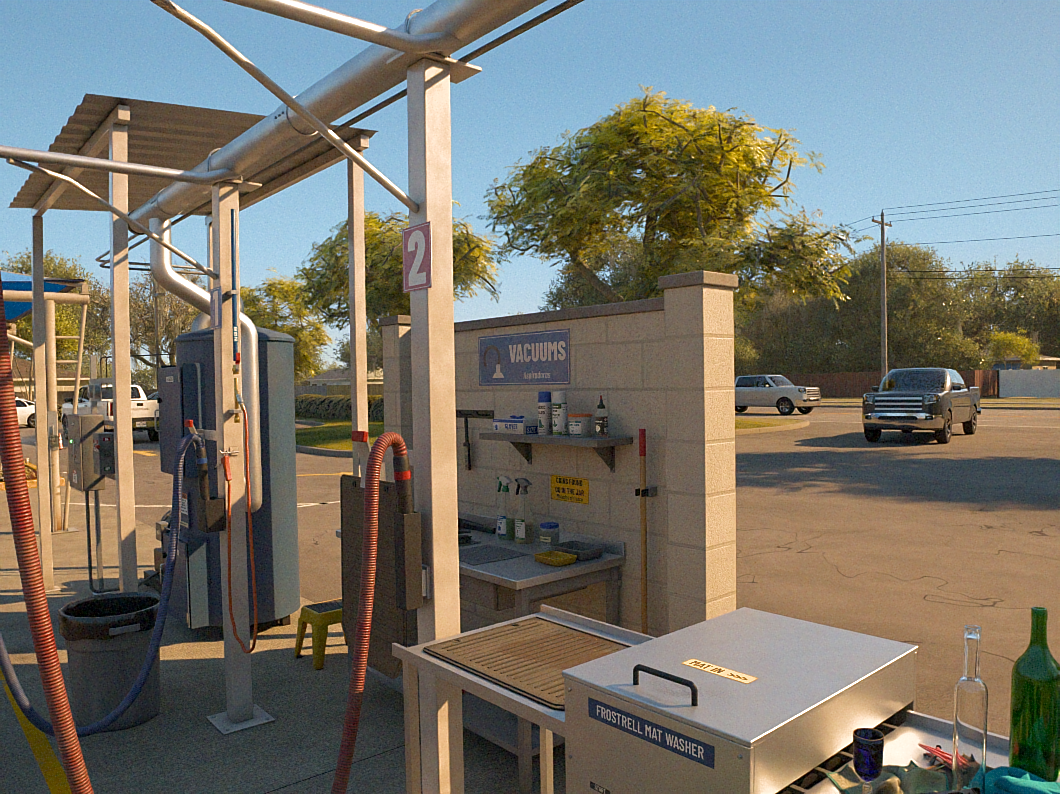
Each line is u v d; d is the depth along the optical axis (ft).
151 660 11.545
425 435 7.905
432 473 7.866
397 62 7.886
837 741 4.724
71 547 26.827
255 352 16.316
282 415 17.403
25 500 5.212
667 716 4.507
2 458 5.143
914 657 5.449
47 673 5.304
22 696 10.196
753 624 6.077
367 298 92.470
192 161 17.700
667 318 10.110
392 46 7.091
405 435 15.168
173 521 11.857
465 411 14.008
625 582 11.229
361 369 16.986
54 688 5.331
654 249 90.807
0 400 5.101
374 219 101.483
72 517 33.295
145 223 15.550
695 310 9.770
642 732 4.668
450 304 8.000
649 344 10.776
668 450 10.157
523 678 6.358
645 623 10.650
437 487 7.906
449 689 8.008
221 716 12.693
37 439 20.725
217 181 11.862
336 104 9.259
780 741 4.292
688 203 72.924
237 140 11.384
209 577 16.648
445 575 7.974
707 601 9.782
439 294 7.911
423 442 7.936
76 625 11.912
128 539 13.893
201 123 15.117
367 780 10.653
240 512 12.494
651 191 78.161
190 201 13.703
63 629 12.038
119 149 13.740
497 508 13.421
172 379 16.619
